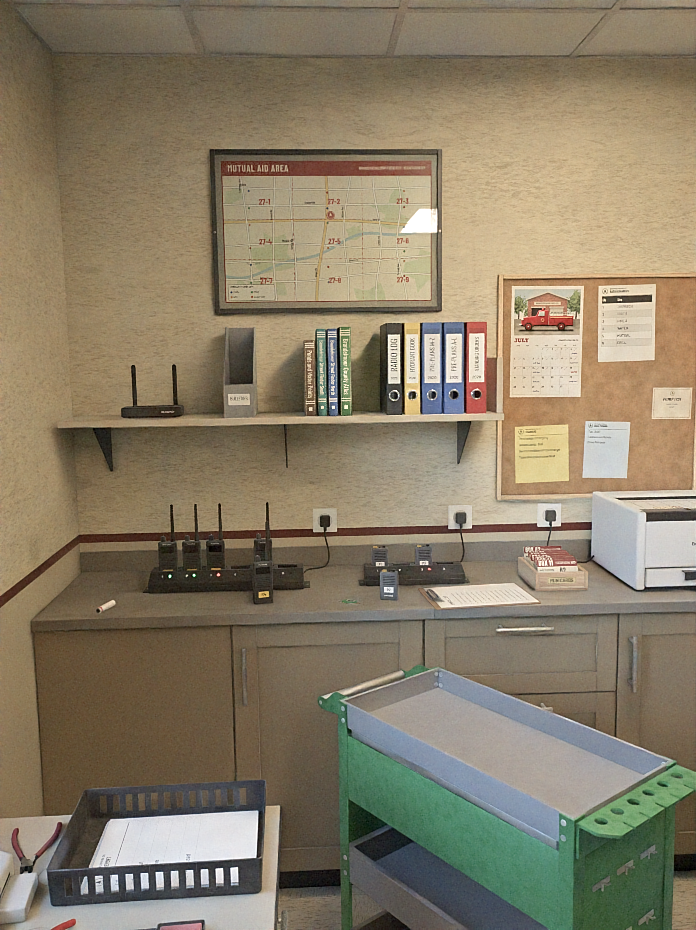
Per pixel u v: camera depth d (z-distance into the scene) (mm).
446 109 2761
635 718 2493
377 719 1944
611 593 2524
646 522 2507
